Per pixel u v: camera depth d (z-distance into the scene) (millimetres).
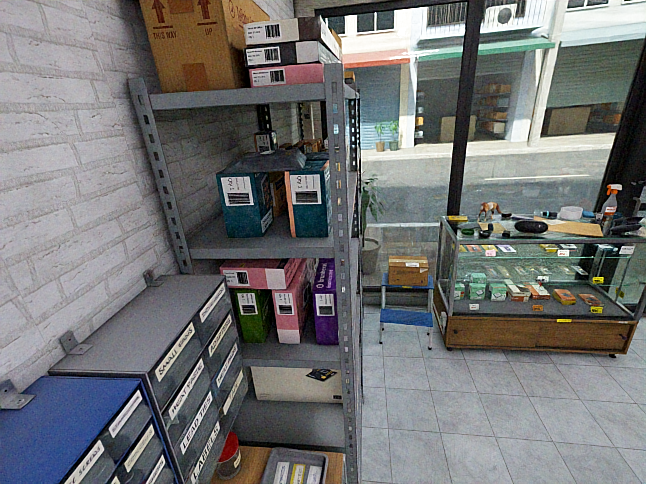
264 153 840
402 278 2556
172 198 762
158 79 787
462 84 2364
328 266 1022
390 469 1762
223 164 1129
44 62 515
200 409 645
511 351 2491
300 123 2380
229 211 830
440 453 1824
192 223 924
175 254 842
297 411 1173
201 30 671
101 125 618
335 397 1182
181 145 876
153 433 507
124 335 576
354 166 1569
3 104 458
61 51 544
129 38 696
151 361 511
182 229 792
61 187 537
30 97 493
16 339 469
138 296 695
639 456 1770
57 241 528
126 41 687
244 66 762
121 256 660
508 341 2412
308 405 1193
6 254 457
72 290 553
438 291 2699
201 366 649
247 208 822
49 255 516
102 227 615
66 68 551
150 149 721
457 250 2168
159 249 778
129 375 493
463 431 1932
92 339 572
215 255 814
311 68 678
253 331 979
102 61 624
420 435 1923
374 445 1885
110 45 645
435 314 2833
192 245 832
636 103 2298
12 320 464
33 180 494
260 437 1092
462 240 2137
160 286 728
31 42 497
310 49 665
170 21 670
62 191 538
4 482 360
